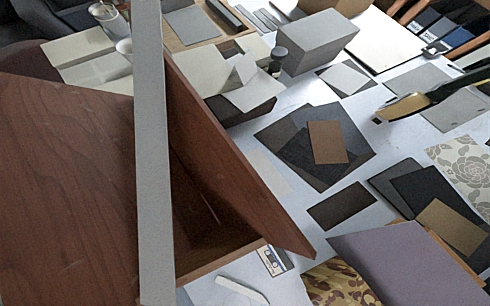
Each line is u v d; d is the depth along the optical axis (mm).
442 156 347
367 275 279
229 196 161
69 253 120
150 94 138
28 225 116
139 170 135
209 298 278
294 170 336
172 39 417
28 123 154
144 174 134
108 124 211
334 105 378
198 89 302
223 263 135
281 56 281
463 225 299
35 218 120
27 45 475
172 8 436
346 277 243
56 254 116
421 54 413
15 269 102
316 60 365
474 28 1085
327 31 315
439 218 302
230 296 279
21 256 106
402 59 405
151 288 124
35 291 102
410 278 257
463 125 367
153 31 142
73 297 110
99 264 127
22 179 128
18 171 129
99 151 182
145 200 132
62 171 148
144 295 125
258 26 442
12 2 769
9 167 127
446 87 259
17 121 149
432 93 266
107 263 131
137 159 137
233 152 118
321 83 396
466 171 338
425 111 372
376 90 391
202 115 131
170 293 120
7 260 102
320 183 329
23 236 111
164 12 436
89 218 140
